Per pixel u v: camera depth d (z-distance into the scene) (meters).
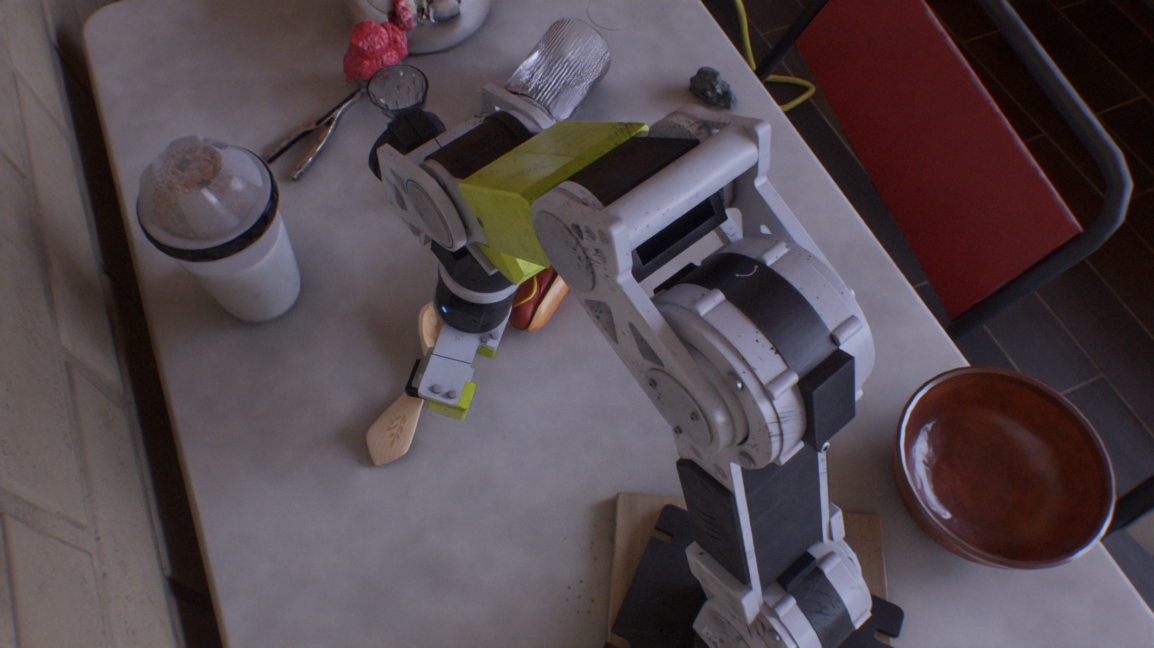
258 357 0.699
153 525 0.643
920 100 0.891
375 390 0.685
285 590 0.610
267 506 0.640
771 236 0.330
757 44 1.901
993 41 1.908
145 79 0.846
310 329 0.712
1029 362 1.525
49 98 0.792
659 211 0.299
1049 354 1.533
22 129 0.692
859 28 0.958
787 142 0.810
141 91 0.838
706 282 0.318
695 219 0.344
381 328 0.713
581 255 0.315
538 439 0.666
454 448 0.662
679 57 0.863
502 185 0.377
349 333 0.710
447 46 0.858
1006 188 0.810
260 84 0.843
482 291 0.546
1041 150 1.758
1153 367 1.521
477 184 0.396
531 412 0.677
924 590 0.612
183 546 0.678
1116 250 1.640
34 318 0.564
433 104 0.831
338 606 0.605
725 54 0.865
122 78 0.847
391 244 0.753
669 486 0.648
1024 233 0.795
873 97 0.941
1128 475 1.425
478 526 0.633
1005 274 0.810
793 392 0.302
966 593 0.611
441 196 0.436
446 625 0.599
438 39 0.847
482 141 0.447
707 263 0.333
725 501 0.370
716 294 0.308
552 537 0.629
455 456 0.659
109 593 0.520
